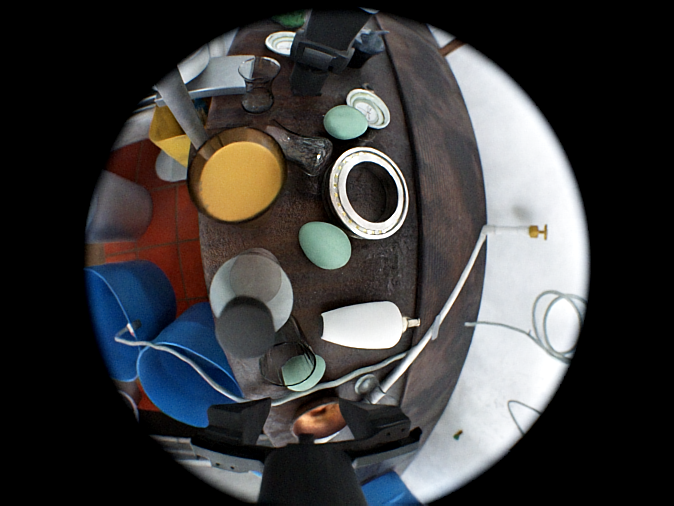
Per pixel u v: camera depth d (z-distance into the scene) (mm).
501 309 464
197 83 119
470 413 511
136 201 456
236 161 98
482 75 279
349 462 60
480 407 471
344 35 79
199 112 275
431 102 315
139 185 515
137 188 466
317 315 283
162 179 577
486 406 444
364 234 255
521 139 280
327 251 215
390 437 82
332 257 219
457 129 370
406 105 286
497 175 415
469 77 331
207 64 113
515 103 234
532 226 299
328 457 57
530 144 258
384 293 333
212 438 64
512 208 393
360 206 288
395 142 301
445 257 377
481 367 518
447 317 424
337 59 119
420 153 309
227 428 75
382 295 332
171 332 428
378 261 317
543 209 284
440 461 577
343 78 234
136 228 508
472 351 575
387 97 280
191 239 747
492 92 288
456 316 449
